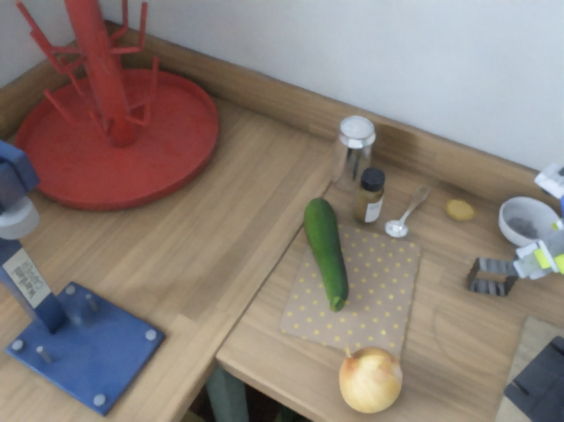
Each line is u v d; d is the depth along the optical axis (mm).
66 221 865
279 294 780
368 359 640
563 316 765
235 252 830
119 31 873
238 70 1003
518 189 863
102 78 859
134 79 1109
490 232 866
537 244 618
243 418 1053
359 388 624
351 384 631
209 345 725
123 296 773
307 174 946
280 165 960
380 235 853
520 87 762
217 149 986
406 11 769
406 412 669
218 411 985
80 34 797
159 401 673
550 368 690
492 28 723
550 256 604
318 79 942
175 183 886
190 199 902
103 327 727
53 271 800
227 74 1023
